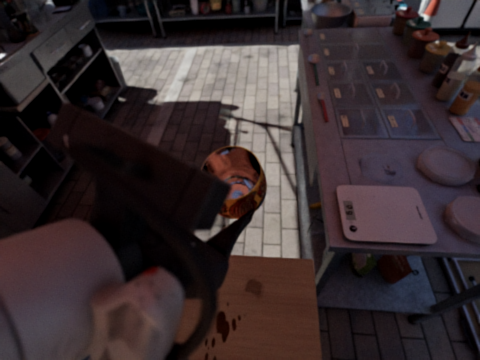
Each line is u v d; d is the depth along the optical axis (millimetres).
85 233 145
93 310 129
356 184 750
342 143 856
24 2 1976
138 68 3068
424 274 1191
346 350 1213
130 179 142
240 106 2454
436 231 644
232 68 2910
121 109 2564
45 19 1780
